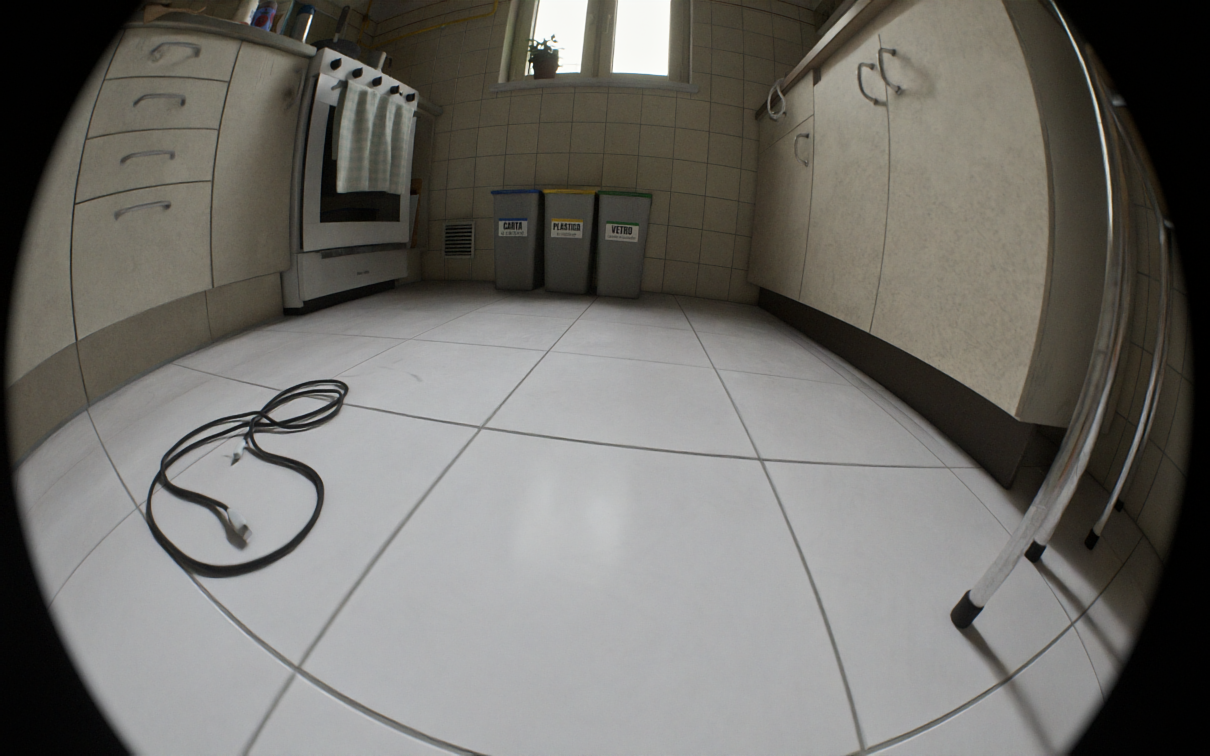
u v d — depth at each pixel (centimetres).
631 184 147.0
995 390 28.1
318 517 22.4
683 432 41.6
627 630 18.3
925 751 6.7
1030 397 22.9
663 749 11.3
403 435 36.0
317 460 29.3
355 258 108.2
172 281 42.2
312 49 55.5
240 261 63.6
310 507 23.4
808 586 20.7
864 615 17.4
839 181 69.7
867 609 17.8
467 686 13.8
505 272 139.4
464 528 24.9
